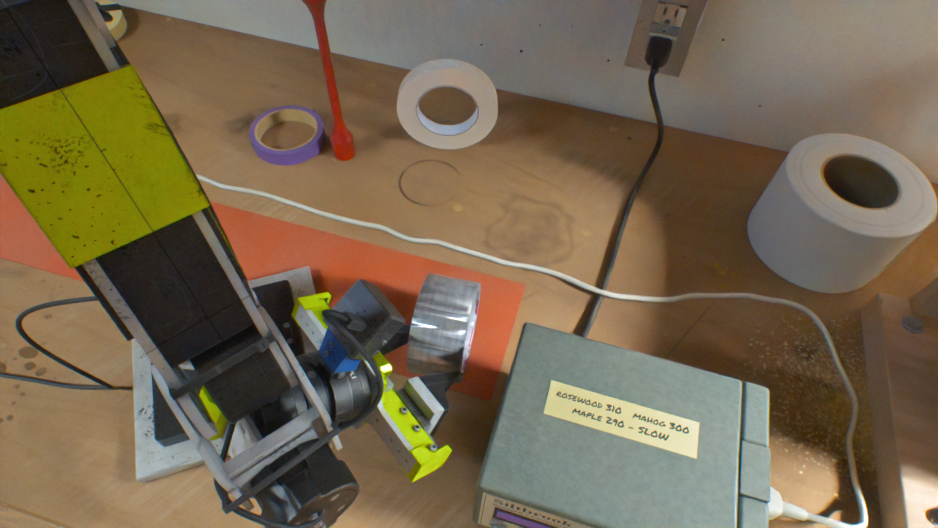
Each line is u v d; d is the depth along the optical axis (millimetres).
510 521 483
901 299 646
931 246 737
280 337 357
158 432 544
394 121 836
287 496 368
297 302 522
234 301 340
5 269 673
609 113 861
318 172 775
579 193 769
